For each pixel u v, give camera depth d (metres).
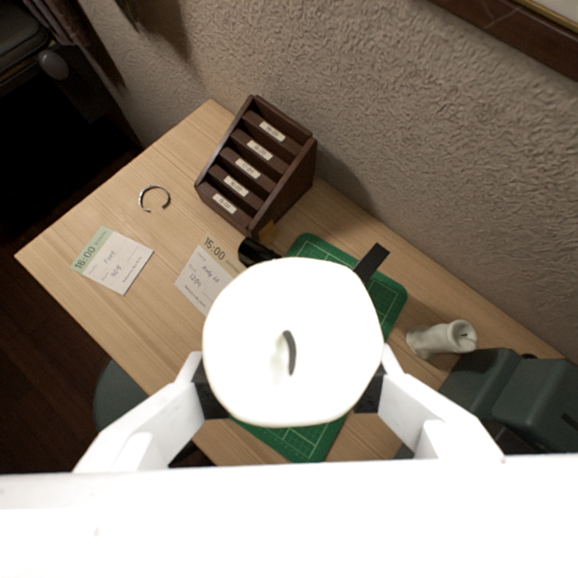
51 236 0.498
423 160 0.362
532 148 0.270
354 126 0.396
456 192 0.365
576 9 0.184
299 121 0.466
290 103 0.448
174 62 0.591
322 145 0.473
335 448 0.413
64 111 1.552
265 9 0.351
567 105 0.230
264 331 0.070
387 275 0.490
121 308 0.465
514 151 0.282
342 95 0.370
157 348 0.448
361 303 0.065
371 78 0.326
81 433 1.110
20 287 1.270
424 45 0.266
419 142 0.346
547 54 0.205
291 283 0.067
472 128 0.293
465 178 0.341
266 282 0.068
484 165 0.313
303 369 0.067
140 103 0.928
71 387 1.157
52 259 0.487
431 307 0.475
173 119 0.838
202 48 0.493
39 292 1.265
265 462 0.406
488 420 0.324
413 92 0.306
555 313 0.406
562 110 0.234
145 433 0.063
